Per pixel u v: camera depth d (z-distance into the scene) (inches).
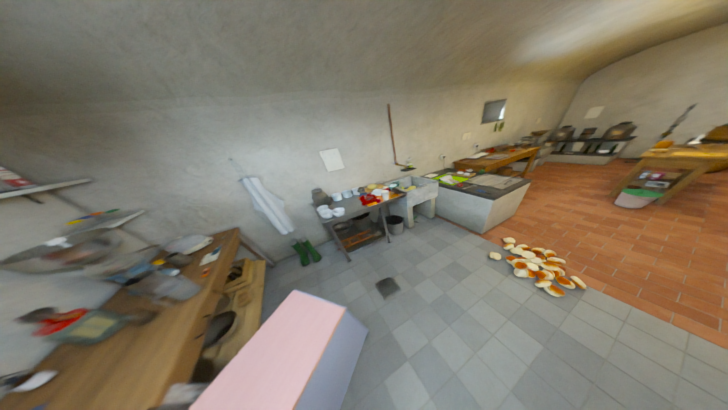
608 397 31.49
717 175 97.24
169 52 32.09
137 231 50.36
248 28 32.26
